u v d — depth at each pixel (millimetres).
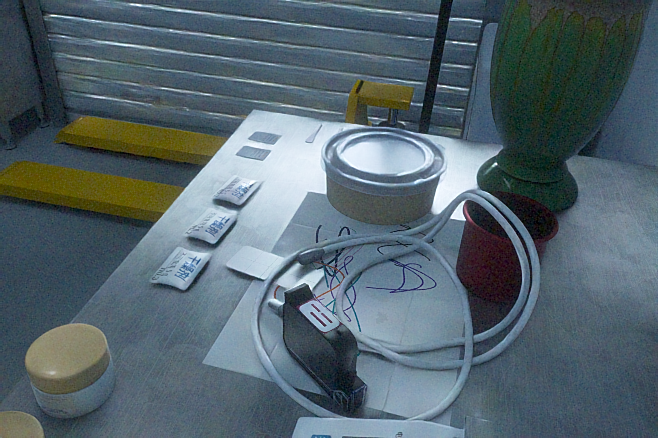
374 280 604
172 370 497
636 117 1333
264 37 2102
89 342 460
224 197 710
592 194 766
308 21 2035
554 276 624
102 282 1704
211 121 2340
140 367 498
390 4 1941
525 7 617
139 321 542
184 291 578
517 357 527
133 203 1896
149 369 497
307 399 471
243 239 653
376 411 472
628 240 684
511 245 542
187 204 705
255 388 485
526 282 526
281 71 2158
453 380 501
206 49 2178
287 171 781
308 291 486
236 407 469
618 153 1419
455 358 522
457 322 559
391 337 539
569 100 630
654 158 1177
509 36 641
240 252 627
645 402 493
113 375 476
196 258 610
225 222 668
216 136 2309
